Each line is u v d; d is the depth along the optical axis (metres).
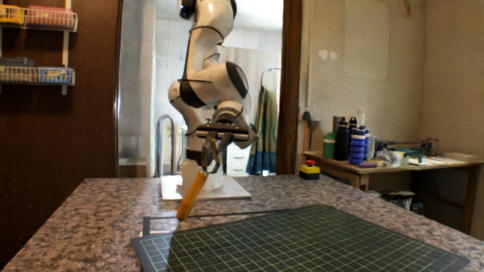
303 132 1.826
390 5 1.943
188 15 0.961
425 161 1.565
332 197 0.981
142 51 2.411
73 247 0.549
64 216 0.702
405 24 2.003
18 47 1.186
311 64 1.775
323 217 0.782
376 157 1.571
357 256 0.559
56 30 1.248
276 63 2.419
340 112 1.896
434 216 1.994
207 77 0.749
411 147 2.140
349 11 1.841
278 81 2.449
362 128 1.413
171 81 4.235
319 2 1.767
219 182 1.037
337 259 0.549
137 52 2.399
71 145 1.337
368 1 1.881
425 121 2.099
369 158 1.504
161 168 2.296
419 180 2.099
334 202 0.926
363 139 1.404
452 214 1.853
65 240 0.574
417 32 2.048
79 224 0.663
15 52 1.183
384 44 1.957
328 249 0.592
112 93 1.396
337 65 1.852
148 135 2.504
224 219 0.760
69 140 1.331
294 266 0.524
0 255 1.234
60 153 1.318
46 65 1.249
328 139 1.585
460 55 1.801
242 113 0.719
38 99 1.250
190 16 0.964
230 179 1.161
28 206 1.273
